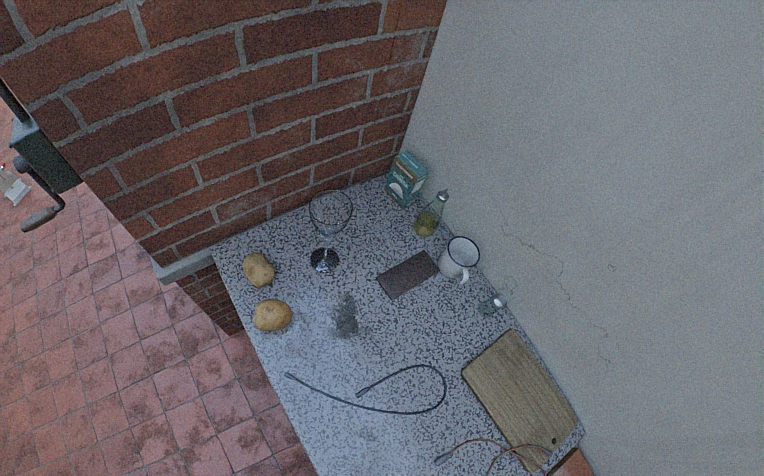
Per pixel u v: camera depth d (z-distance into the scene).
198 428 1.375
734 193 0.218
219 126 0.532
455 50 0.539
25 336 1.530
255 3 0.371
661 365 0.388
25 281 1.674
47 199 1.940
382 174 0.948
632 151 0.335
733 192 0.219
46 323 1.567
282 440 1.361
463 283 0.716
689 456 0.344
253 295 0.751
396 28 0.506
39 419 1.346
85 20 0.284
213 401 1.429
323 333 0.714
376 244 0.809
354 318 0.728
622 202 0.381
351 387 0.664
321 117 0.630
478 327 0.717
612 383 0.502
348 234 0.821
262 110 0.547
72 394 1.413
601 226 0.433
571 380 0.612
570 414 0.606
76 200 1.927
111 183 0.511
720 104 0.196
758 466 0.211
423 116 0.725
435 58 0.595
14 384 1.412
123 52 0.344
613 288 0.449
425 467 0.592
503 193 0.612
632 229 0.381
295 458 1.328
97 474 1.258
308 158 0.726
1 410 1.346
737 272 0.239
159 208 0.626
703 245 0.279
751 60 0.139
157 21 0.332
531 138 0.491
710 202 0.253
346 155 0.783
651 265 0.367
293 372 0.678
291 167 0.725
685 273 0.316
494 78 0.497
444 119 0.667
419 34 0.536
